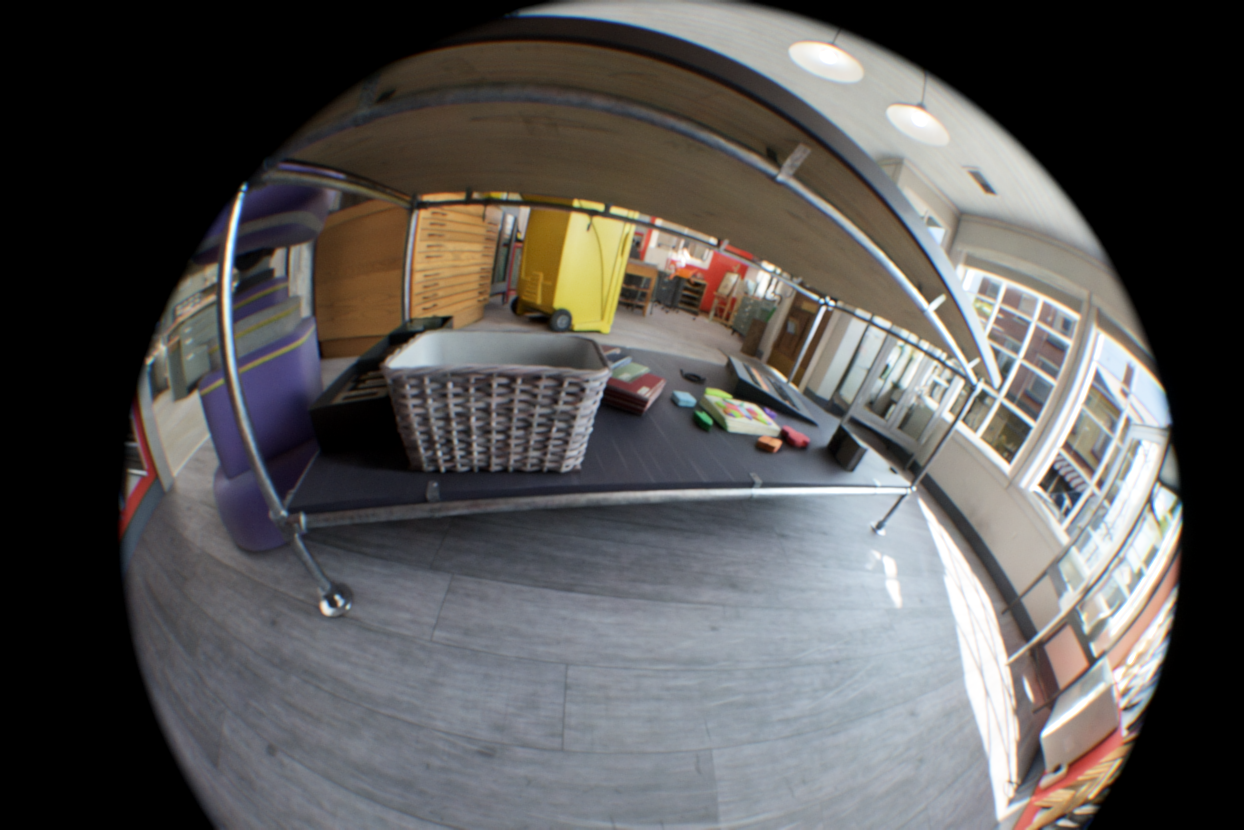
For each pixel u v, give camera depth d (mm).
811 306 2485
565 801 359
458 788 320
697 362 1290
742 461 686
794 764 468
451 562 603
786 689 591
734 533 917
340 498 328
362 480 363
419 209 499
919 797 397
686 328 3874
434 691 416
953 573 1190
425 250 1017
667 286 5709
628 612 644
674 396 840
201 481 347
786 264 969
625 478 525
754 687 582
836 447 916
